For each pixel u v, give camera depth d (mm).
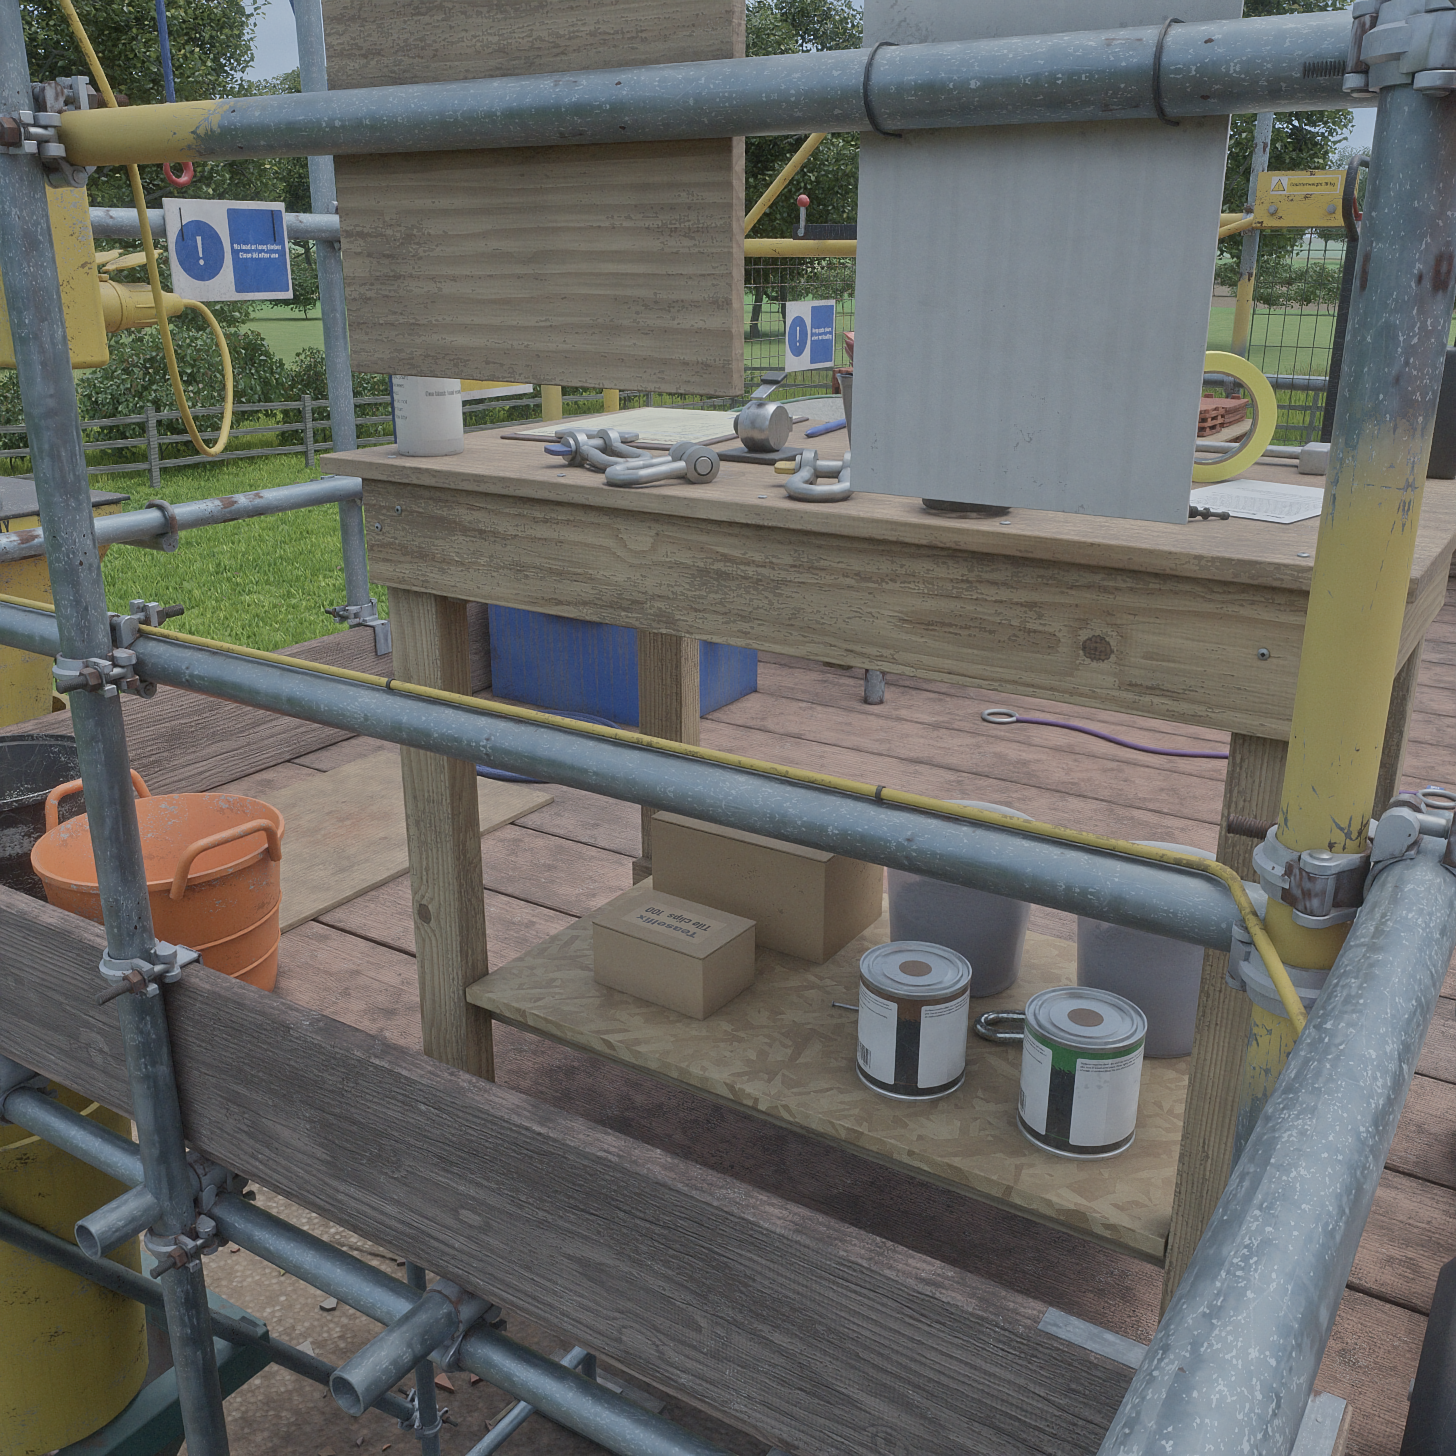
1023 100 822
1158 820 2590
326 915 2211
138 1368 3058
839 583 1127
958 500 961
